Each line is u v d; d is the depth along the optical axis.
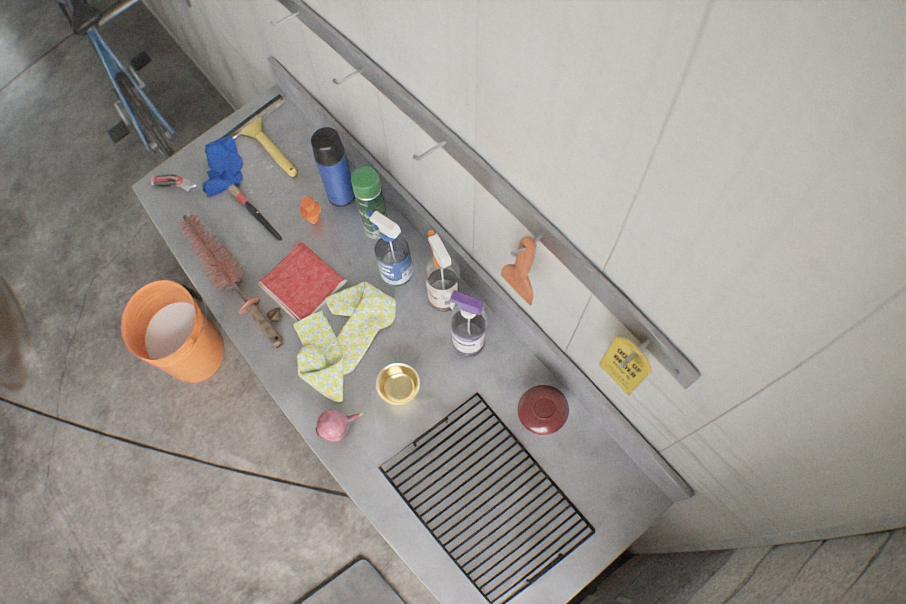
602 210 0.897
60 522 2.190
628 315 1.002
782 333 0.709
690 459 1.185
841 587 0.696
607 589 1.943
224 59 2.422
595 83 0.719
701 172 0.665
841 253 0.546
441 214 1.490
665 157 0.704
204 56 2.774
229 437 2.339
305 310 1.581
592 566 1.319
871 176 0.459
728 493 1.124
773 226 0.615
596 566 1.319
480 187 1.205
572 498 1.385
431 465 1.428
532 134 0.919
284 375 1.523
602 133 0.775
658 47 0.592
